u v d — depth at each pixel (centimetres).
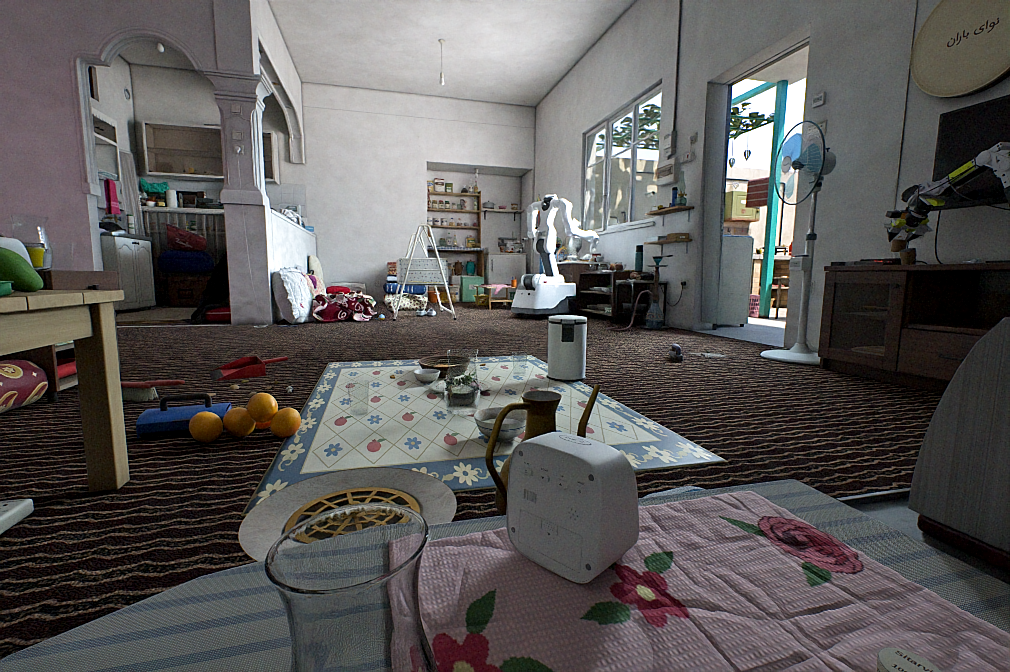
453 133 754.9
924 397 183.7
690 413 159.0
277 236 450.5
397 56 606.6
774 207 516.0
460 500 96.2
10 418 146.4
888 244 246.2
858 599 35.2
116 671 28.4
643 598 35.0
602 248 561.7
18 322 75.0
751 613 33.6
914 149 233.3
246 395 176.6
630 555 40.6
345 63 628.3
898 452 125.2
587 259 565.4
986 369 40.9
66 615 63.0
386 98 722.4
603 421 149.1
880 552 41.5
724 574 37.9
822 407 168.0
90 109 373.9
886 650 24.7
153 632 31.5
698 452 123.5
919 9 229.7
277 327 396.5
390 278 675.6
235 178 396.3
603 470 35.5
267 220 411.5
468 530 44.4
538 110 771.4
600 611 33.7
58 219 368.4
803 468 114.1
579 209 623.3
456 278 825.0
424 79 677.4
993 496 40.6
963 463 42.7
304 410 157.7
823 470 113.0
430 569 38.4
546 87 701.9
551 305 491.3
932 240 226.6
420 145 744.2
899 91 239.4
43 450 120.7
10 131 354.2
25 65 351.7
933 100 224.9
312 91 695.0
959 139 206.2
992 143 195.2
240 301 408.8
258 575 37.5
